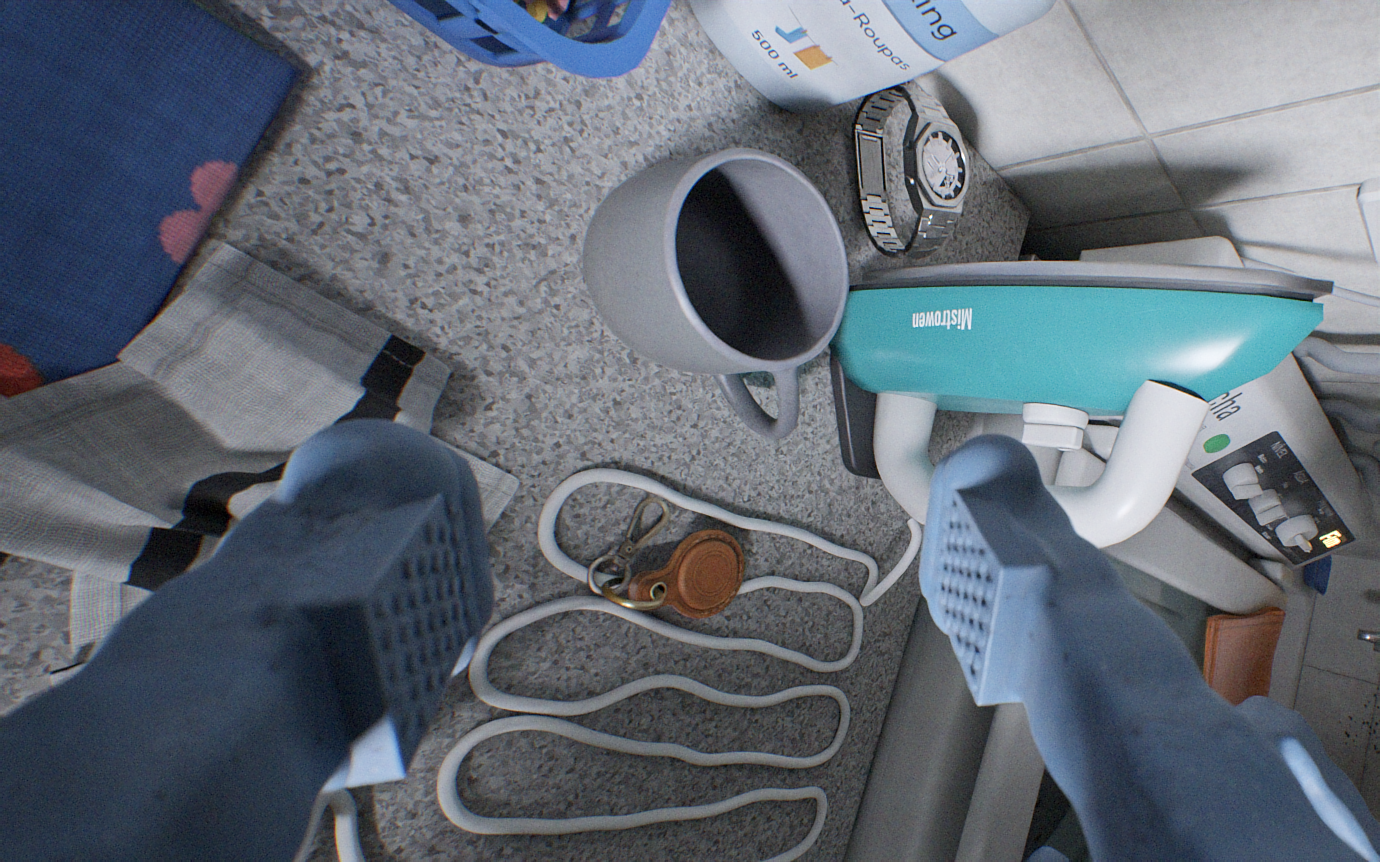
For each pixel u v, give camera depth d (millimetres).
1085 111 424
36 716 56
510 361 285
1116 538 324
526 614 296
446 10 254
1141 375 311
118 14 192
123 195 200
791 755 420
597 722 329
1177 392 303
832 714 441
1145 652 86
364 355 248
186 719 58
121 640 65
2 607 197
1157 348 303
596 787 332
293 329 234
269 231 229
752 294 350
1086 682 84
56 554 193
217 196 214
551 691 311
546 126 286
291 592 71
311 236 237
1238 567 747
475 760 291
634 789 346
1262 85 368
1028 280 328
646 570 339
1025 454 123
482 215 273
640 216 257
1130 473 311
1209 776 68
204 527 213
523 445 292
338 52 237
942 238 400
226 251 221
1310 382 705
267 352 214
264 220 228
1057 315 319
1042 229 567
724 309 346
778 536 395
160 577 210
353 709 76
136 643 65
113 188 199
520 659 300
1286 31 334
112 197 199
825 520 420
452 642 96
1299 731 204
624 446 324
